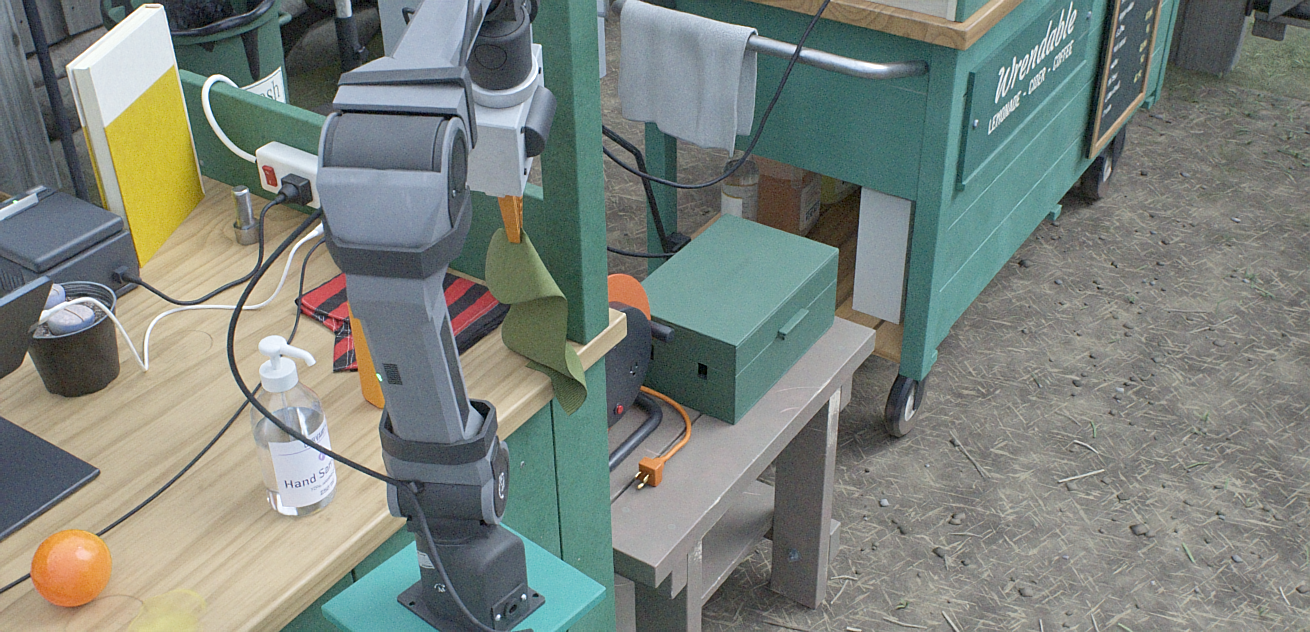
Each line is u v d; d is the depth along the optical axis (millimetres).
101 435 1352
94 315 1402
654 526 1831
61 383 1388
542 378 1420
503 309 1511
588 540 1643
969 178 2421
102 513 1261
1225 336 3043
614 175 3662
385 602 1146
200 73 3107
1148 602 2402
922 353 2540
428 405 974
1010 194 2706
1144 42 3158
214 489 1286
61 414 1379
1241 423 2797
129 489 1287
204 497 1277
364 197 869
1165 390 2888
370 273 883
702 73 2256
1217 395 2872
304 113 1623
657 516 1846
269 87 3229
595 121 1351
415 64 919
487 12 1082
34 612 1162
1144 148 3757
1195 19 4089
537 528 1534
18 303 1207
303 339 1480
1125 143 3781
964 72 2267
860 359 2173
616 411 1885
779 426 1998
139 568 1203
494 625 1100
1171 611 2385
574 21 1272
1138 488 2641
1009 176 2664
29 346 1361
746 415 2019
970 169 2423
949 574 2461
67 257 1476
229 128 1697
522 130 1186
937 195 2362
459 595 1099
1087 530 2549
